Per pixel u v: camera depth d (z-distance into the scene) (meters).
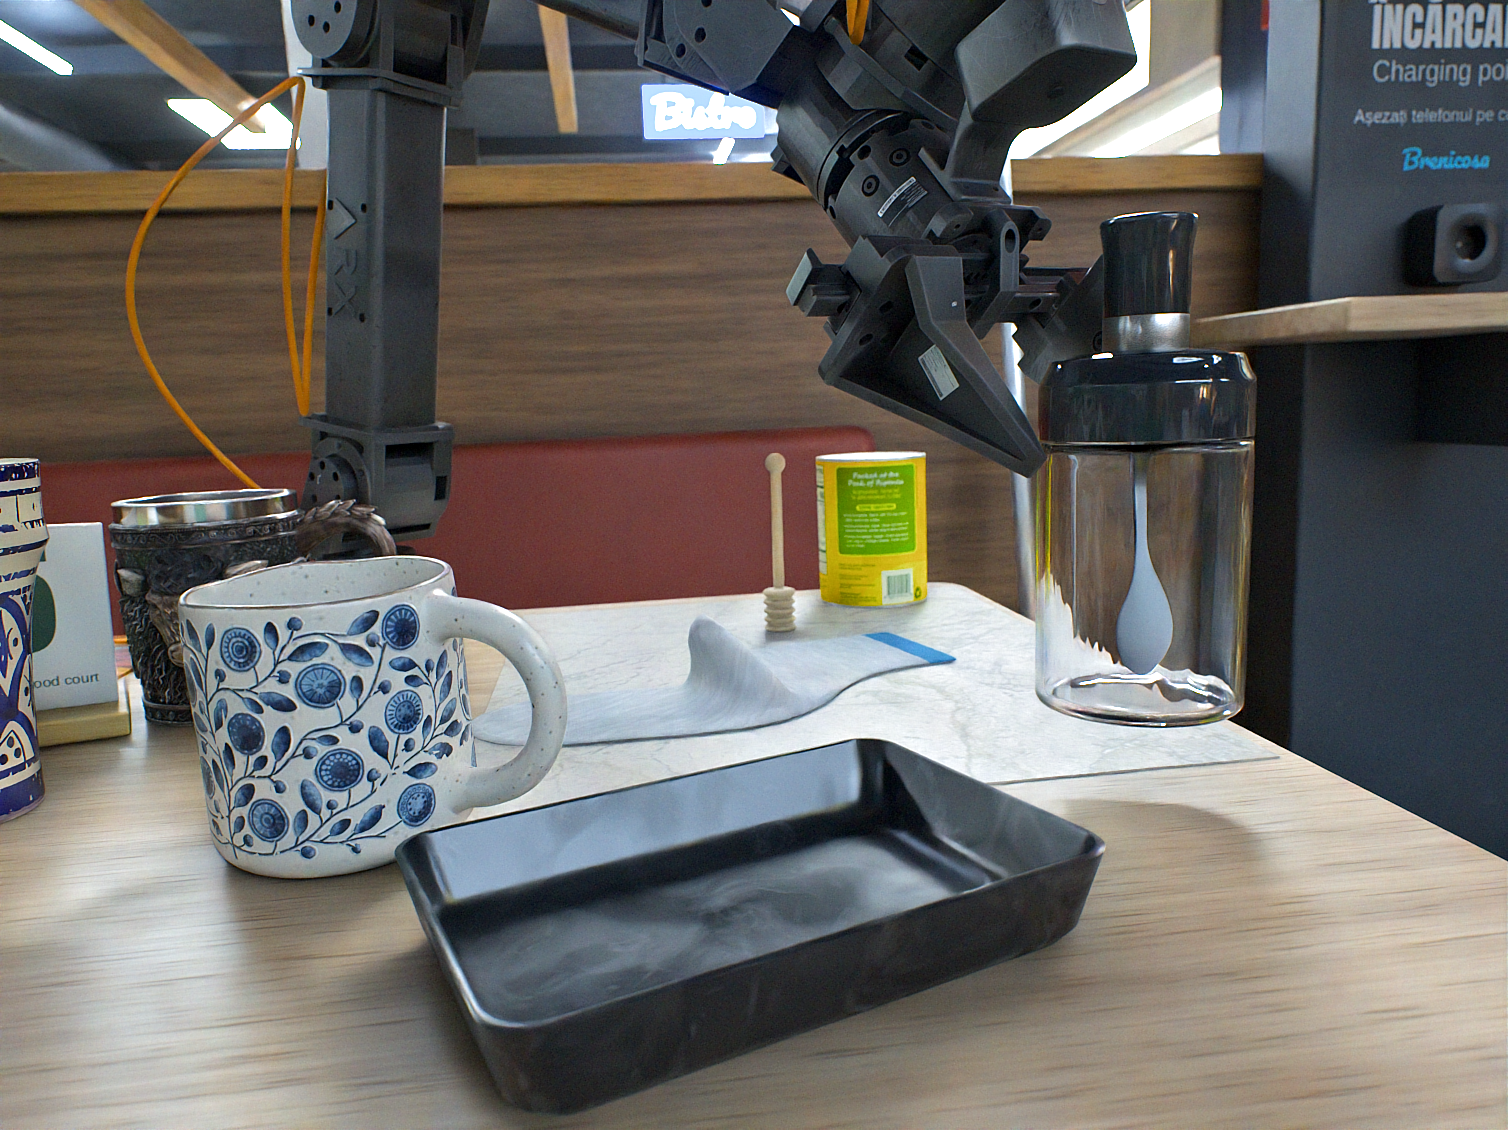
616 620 0.728
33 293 1.154
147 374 1.182
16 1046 0.258
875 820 0.361
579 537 1.195
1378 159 1.203
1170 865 0.326
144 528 0.502
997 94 0.367
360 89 0.592
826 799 0.364
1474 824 1.361
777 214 1.244
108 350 1.173
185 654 0.337
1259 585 1.348
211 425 1.199
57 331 1.163
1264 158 1.283
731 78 0.445
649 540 1.206
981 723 0.469
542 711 0.342
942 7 0.400
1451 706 1.329
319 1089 0.236
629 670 0.590
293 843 0.332
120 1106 0.233
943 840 0.334
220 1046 0.254
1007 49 0.359
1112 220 0.349
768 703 0.487
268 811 0.331
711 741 0.461
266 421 1.206
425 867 0.303
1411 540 1.285
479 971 0.277
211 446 0.673
